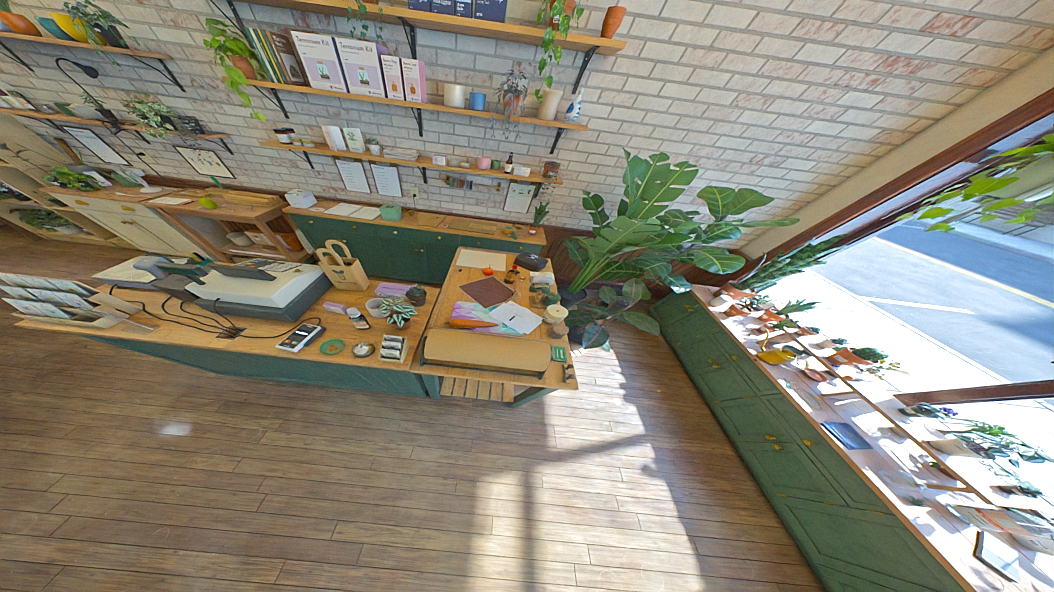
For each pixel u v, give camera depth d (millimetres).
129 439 1246
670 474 1391
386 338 829
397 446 1352
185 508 1077
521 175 1504
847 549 1036
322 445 1317
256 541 1025
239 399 1453
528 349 774
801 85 1160
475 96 1198
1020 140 1053
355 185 1856
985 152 1101
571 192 1751
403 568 1011
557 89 1256
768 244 1850
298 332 875
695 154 1461
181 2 1111
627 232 1337
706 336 1830
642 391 1798
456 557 1051
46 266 2127
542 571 1047
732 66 1126
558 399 1676
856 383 1225
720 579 1086
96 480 1116
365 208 1909
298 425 1379
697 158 1479
